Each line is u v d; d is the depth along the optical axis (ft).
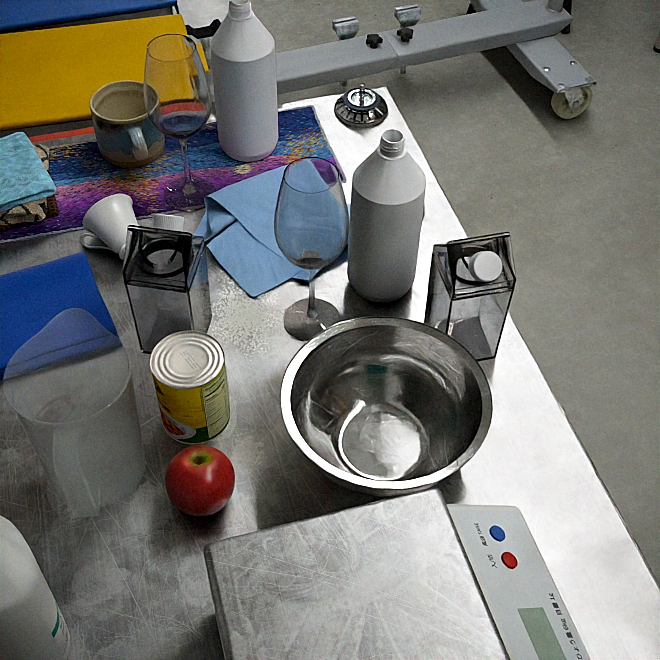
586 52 9.906
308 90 9.418
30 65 6.365
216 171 4.287
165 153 4.363
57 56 6.437
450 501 3.206
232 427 3.388
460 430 3.273
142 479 3.244
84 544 3.084
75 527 3.123
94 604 2.953
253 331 3.677
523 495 3.226
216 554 2.664
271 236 3.996
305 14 10.303
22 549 2.496
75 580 3.004
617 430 6.826
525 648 2.621
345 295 3.811
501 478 3.268
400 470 3.278
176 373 3.134
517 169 8.682
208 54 8.170
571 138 8.984
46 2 6.866
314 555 2.666
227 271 3.887
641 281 7.787
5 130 6.004
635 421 6.880
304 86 8.569
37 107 6.072
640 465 6.638
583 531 3.141
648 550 6.217
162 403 3.216
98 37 6.592
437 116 9.176
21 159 4.111
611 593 3.002
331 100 4.648
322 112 4.585
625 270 7.866
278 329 3.685
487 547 2.826
